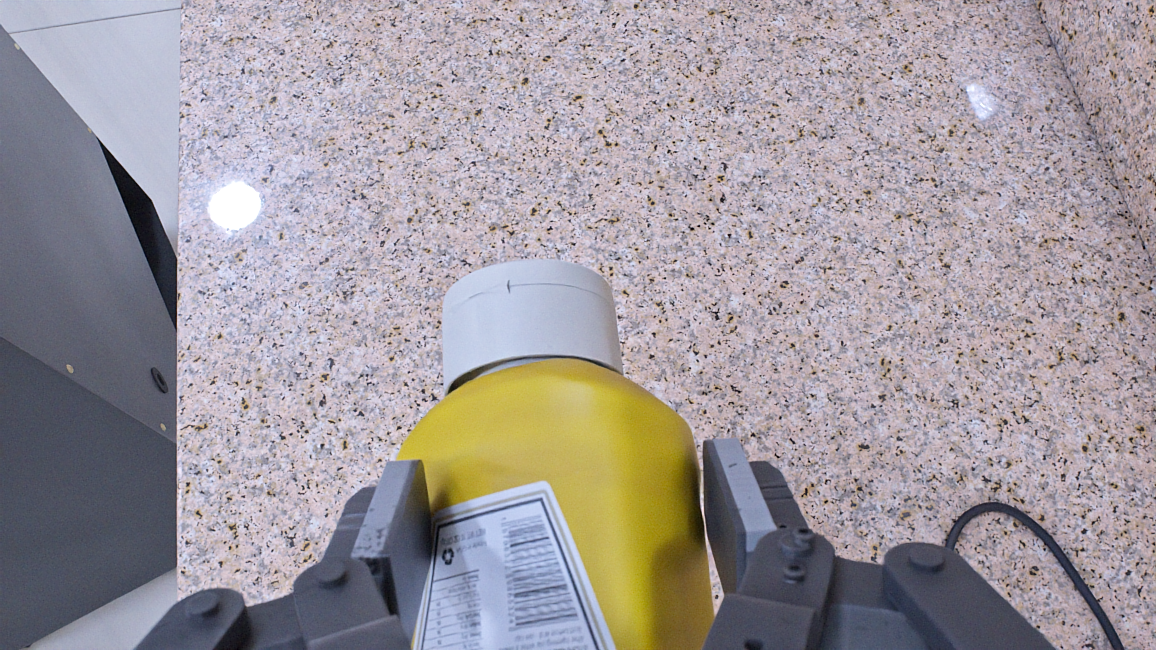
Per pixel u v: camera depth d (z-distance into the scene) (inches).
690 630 6.54
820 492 17.12
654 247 19.11
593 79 20.76
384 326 18.49
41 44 66.09
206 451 17.53
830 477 17.22
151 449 35.65
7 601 41.16
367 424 17.71
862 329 18.36
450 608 6.91
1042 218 19.29
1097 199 19.46
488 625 6.62
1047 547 16.67
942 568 5.11
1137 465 17.24
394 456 17.46
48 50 65.87
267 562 16.72
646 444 6.69
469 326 7.64
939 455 17.36
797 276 18.82
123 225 46.46
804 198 19.53
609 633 6.12
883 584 5.23
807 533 5.34
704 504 7.24
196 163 20.02
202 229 19.38
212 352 18.31
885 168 19.79
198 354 18.30
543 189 19.67
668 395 17.87
